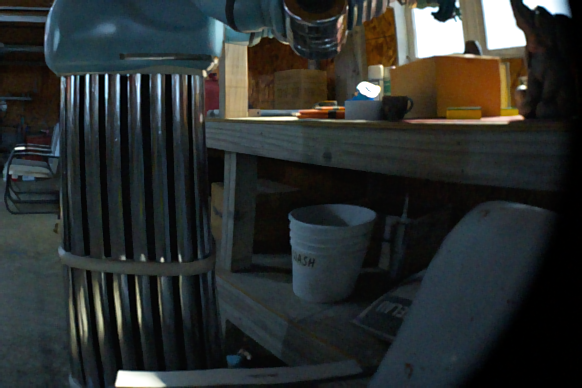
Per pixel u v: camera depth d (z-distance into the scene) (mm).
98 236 779
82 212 795
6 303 1776
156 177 767
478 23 1245
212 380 471
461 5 1330
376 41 1776
